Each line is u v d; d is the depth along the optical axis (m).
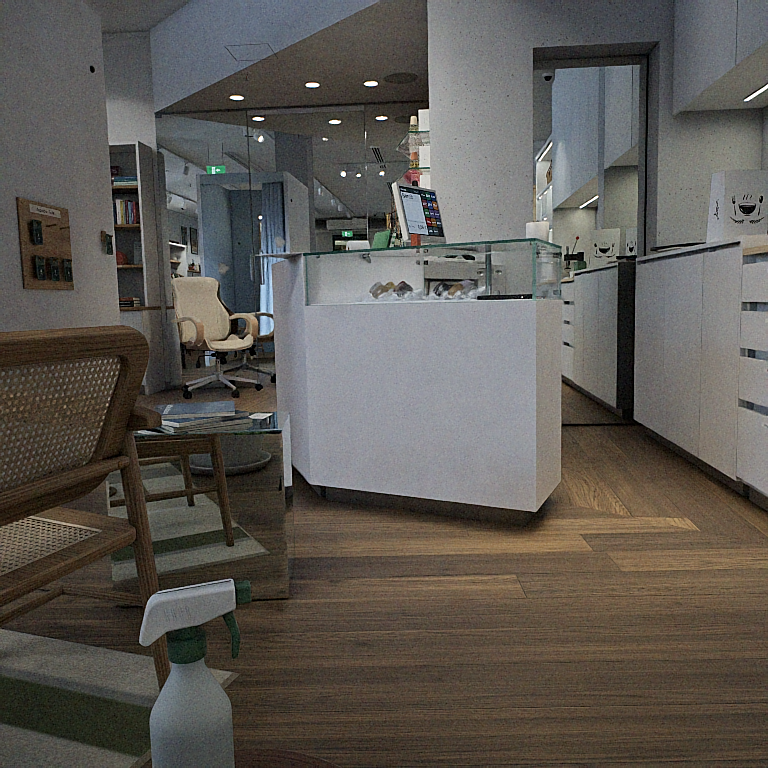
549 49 3.796
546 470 2.403
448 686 1.387
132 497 1.311
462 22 3.773
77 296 3.586
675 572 1.928
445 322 2.352
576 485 2.842
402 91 5.796
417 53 4.914
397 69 5.243
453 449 2.388
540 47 3.762
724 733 1.218
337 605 1.770
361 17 4.269
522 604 1.750
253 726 1.271
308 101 6.017
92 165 3.765
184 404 1.988
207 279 6.307
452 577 1.931
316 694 1.370
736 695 1.332
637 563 1.999
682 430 3.143
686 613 1.679
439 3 3.772
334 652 1.533
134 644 1.592
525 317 2.220
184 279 6.175
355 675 1.436
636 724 1.249
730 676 1.398
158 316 6.369
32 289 3.188
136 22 5.997
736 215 2.808
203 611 0.614
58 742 1.228
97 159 3.821
